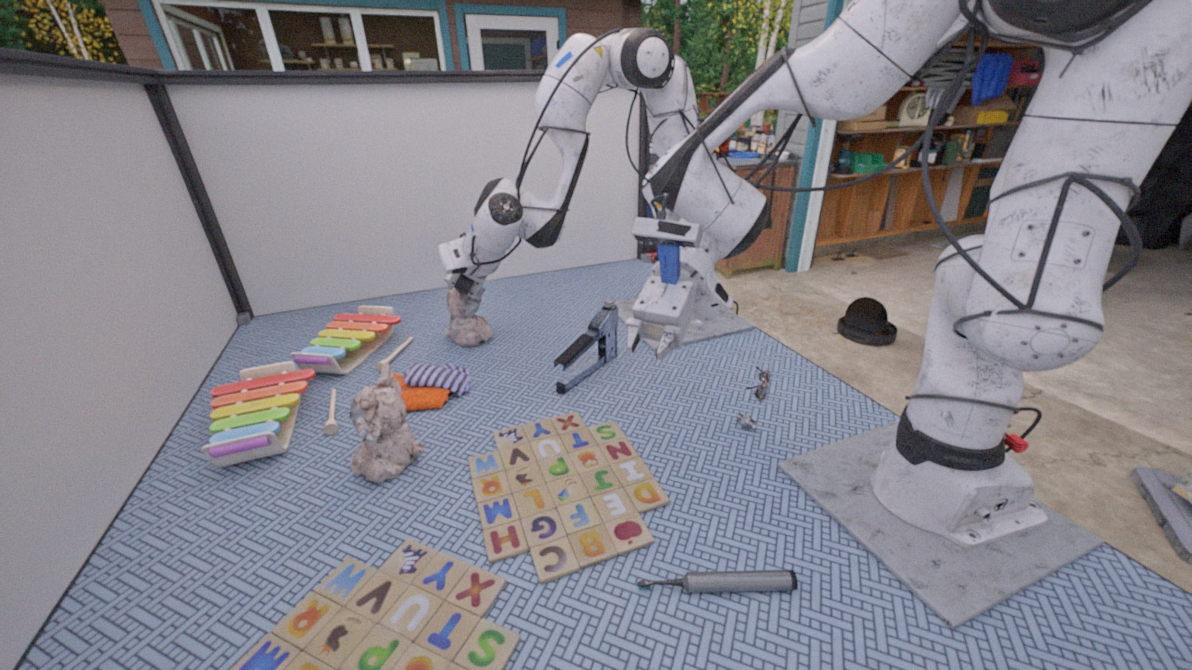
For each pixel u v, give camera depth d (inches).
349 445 33.93
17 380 23.92
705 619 22.37
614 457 32.18
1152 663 20.58
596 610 22.85
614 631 21.93
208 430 35.66
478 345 47.28
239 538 26.82
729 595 23.43
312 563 25.31
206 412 37.73
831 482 29.57
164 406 35.51
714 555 25.50
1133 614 22.45
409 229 57.14
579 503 28.52
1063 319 17.91
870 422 35.47
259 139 48.00
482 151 56.68
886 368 102.76
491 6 162.27
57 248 28.30
